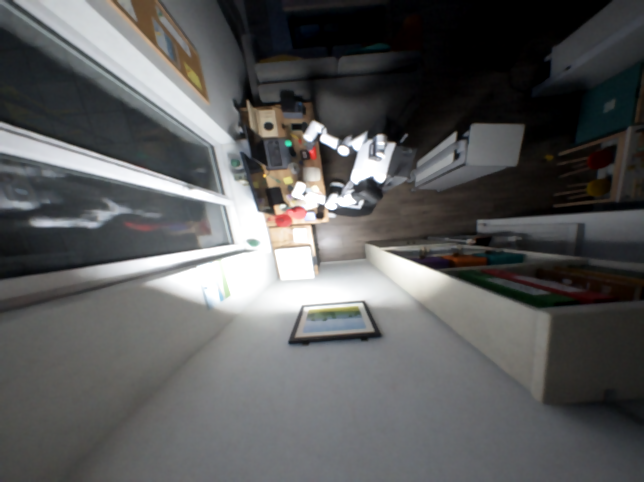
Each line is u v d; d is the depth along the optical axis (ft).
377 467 0.994
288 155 4.409
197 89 2.783
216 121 3.260
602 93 5.804
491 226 6.411
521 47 6.136
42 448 1.012
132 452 1.157
